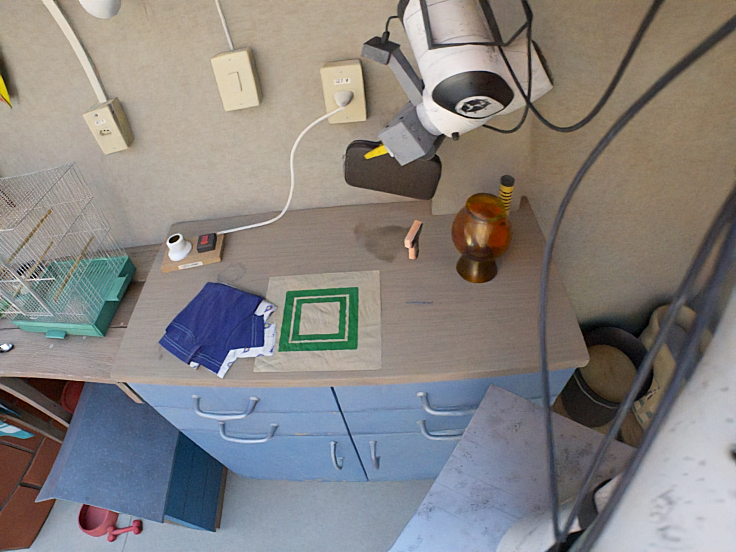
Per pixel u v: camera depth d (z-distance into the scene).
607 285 1.164
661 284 1.163
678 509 0.102
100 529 1.153
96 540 1.163
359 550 1.143
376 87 0.730
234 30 0.626
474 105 0.421
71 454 0.828
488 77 0.382
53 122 0.721
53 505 1.253
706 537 0.093
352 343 0.685
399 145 0.557
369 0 0.596
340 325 0.712
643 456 0.083
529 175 0.874
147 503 0.873
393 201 0.943
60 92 0.671
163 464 0.966
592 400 1.093
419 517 0.452
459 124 0.517
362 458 1.008
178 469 1.028
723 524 0.090
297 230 0.899
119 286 0.855
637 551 0.110
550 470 0.190
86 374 0.750
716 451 0.094
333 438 0.889
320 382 0.651
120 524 1.202
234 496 1.292
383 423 0.816
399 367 0.648
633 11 0.567
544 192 0.908
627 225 0.973
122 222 0.971
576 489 0.443
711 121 0.714
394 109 0.767
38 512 1.191
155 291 0.817
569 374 0.675
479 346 0.658
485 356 0.644
